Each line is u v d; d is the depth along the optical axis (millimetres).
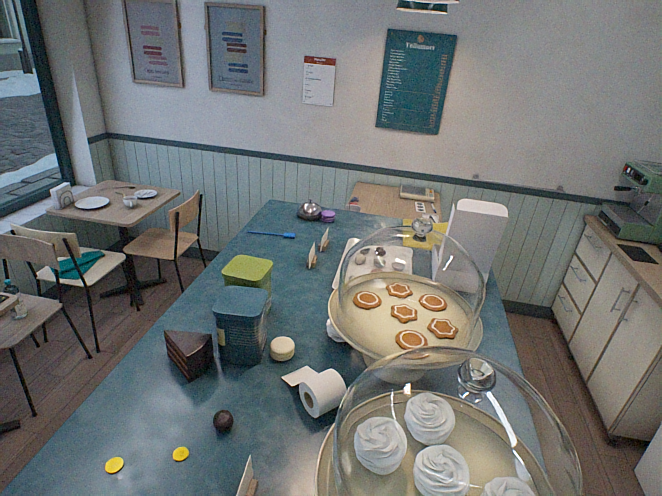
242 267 815
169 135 3041
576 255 2820
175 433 608
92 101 2926
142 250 2696
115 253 2635
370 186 2856
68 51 2647
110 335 2614
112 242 3404
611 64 2298
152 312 2853
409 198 2686
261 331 730
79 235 3017
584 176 2617
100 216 2468
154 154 3136
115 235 3428
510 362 805
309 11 2471
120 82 2915
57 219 2786
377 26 2441
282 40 2580
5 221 2523
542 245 2889
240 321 691
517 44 2345
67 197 2562
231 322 694
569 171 2621
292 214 1351
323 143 2848
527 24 2288
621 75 2313
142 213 2551
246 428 627
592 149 2532
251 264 828
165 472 554
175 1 2565
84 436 589
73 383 2250
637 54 2249
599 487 1946
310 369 739
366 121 2721
